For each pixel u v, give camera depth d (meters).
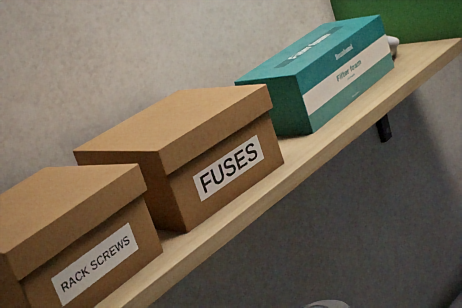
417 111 1.830
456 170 1.945
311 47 1.351
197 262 1.024
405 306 1.786
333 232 1.614
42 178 1.073
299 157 1.192
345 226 1.641
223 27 1.413
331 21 1.621
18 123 1.133
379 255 1.721
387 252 1.741
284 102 1.268
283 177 1.142
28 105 1.145
